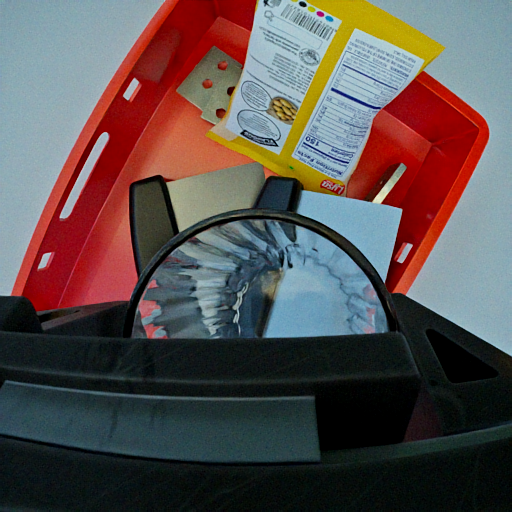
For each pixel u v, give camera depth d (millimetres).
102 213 309
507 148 313
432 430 62
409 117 290
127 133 278
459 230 321
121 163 298
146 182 282
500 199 319
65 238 271
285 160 289
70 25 289
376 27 196
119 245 313
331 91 220
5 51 288
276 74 224
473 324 333
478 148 238
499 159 315
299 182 287
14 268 315
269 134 272
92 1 286
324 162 273
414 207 283
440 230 244
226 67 285
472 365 74
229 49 296
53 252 265
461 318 331
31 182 306
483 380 66
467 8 296
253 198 308
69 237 277
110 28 291
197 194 299
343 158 264
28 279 242
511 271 328
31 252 238
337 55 204
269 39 209
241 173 305
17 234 311
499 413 58
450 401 63
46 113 299
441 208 242
